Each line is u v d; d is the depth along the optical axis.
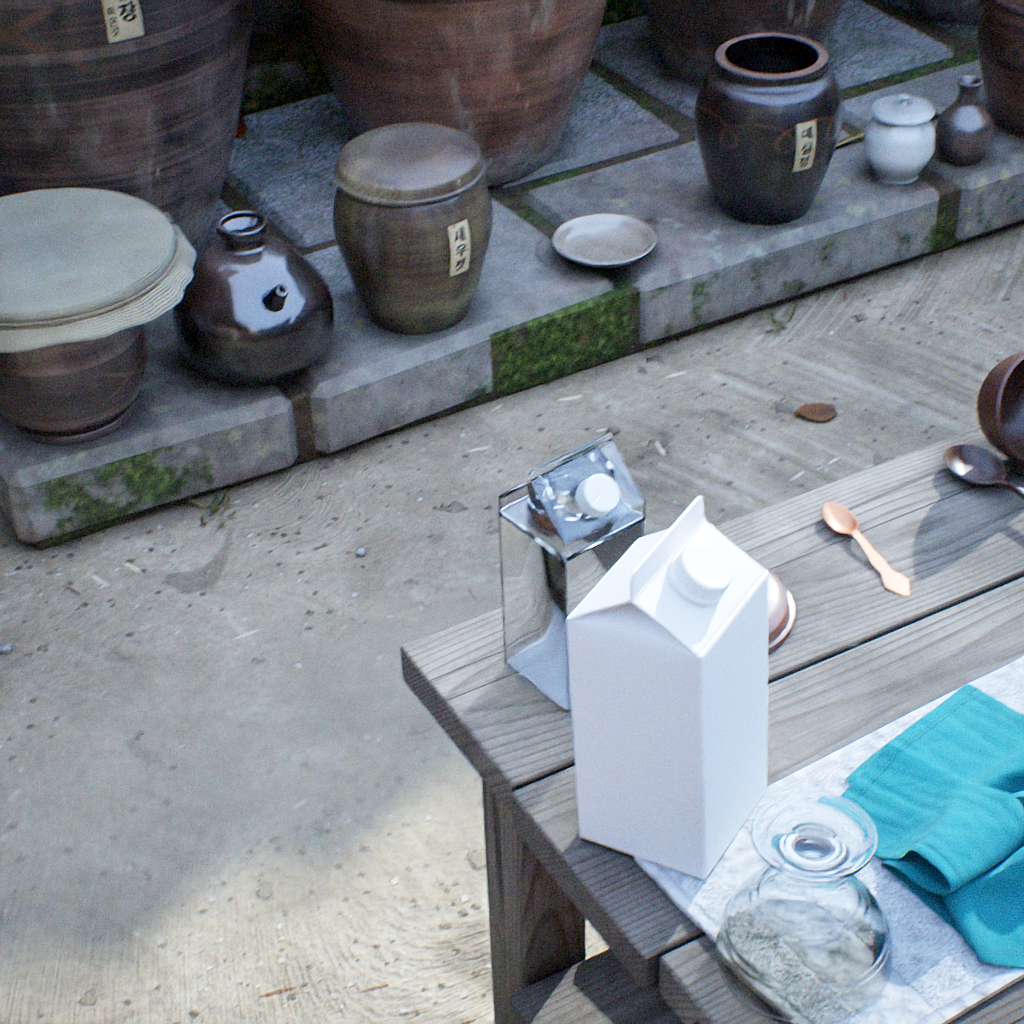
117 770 2.189
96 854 2.086
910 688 1.367
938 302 2.959
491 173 3.030
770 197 2.870
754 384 2.790
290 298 2.535
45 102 2.529
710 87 2.832
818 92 2.797
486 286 2.798
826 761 1.303
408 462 2.659
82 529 2.536
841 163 3.077
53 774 2.187
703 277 2.845
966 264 3.049
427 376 2.682
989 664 1.385
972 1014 1.137
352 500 2.592
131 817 2.129
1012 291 2.979
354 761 2.190
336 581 2.453
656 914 1.206
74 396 2.431
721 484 2.596
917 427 2.690
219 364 2.547
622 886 1.226
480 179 2.592
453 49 2.822
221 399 2.579
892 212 2.970
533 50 2.864
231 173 3.117
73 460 2.483
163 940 1.987
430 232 2.568
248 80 3.315
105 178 2.640
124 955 1.972
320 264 2.865
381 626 2.379
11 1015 1.915
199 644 2.362
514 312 2.737
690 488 2.591
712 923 1.192
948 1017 1.130
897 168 2.982
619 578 1.174
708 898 1.209
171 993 1.931
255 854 2.079
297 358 2.560
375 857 2.071
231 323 2.517
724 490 2.585
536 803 1.287
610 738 1.195
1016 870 1.191
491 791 1.480
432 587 2.438
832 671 1.383
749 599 1.168
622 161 3.132
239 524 2.556
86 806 2.145
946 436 2.671
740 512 2.545
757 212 2.899
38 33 2.467
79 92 2.526
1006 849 1.200
